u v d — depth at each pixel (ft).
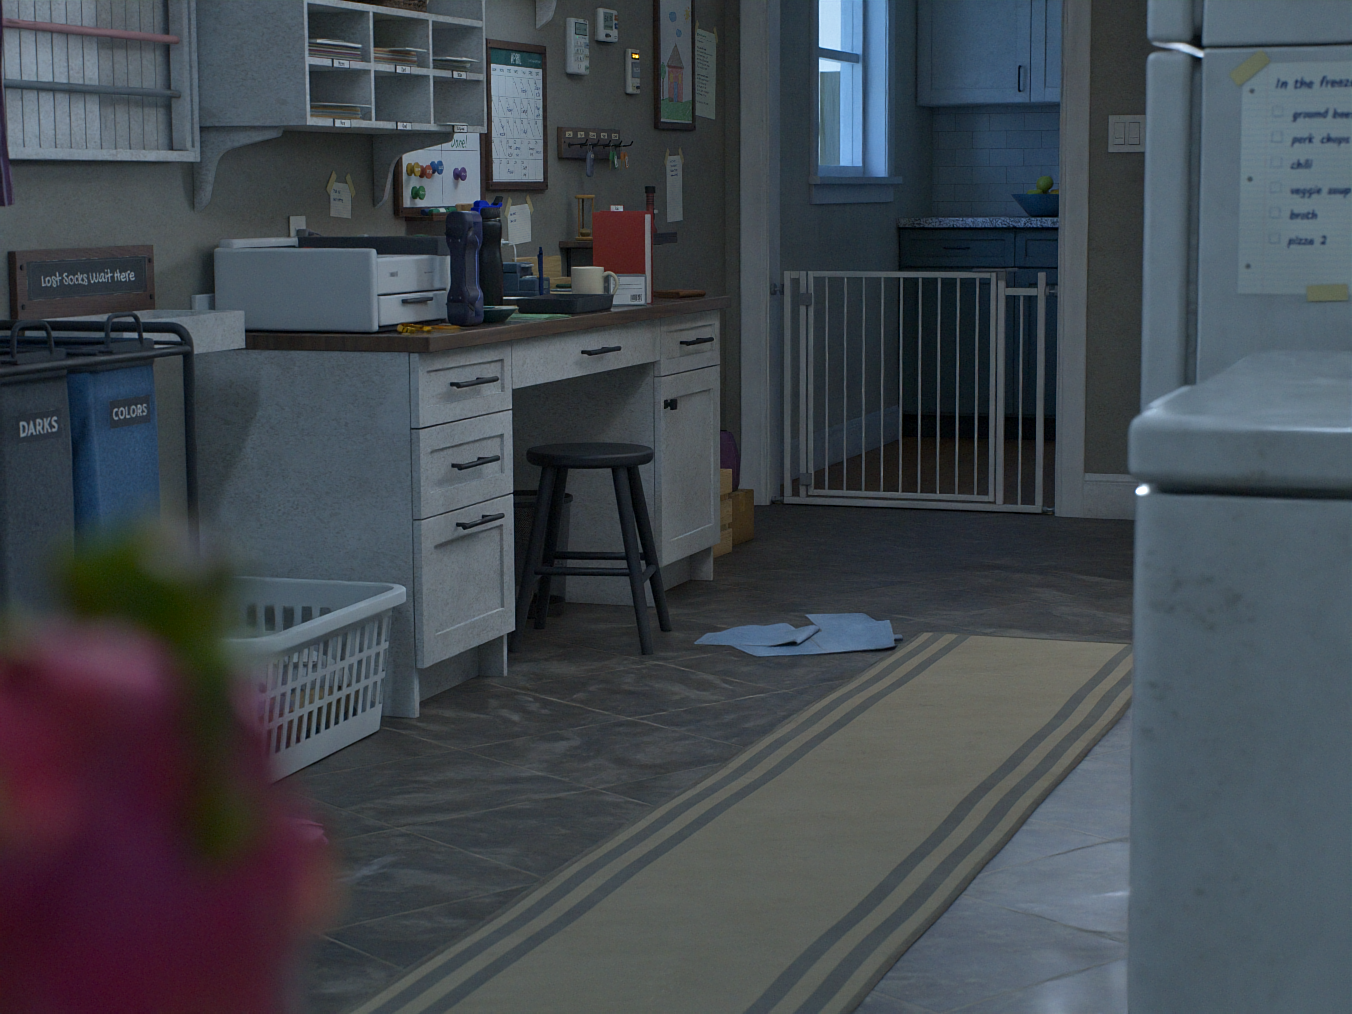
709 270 26.415
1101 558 23.069
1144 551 6.675
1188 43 9.426
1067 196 25.553
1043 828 13.406
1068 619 19.844
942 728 15.830
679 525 20.935
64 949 0.804
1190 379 9.521
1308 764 6.577
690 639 19.066
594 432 20.547
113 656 0.830
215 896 0.841
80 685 0.824
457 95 18.693
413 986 10.772
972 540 24.288
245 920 0.853
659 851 12.939
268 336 16.297
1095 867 12.635
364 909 11.975
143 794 0.833
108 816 0.821
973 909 11.915
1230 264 9.380
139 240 15.844
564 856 12.903
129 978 0.816
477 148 20.602
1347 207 9.212
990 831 13.299
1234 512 6.561
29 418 12.246
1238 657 6.604
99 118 15.291
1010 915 11.814
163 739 0.826
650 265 20.192
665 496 20.501
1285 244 9.302
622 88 23.798
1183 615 6.639
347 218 18.534
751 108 26.554
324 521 16.341
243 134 16.265
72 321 13.687
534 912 11.866
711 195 26.386
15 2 14.424
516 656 18.417
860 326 32.172
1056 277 33.147
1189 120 9.388
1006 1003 10.544
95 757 0.813
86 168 15.248
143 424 13.280
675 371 20.619
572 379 20.555
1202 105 9.349
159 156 15.662
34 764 0.820
